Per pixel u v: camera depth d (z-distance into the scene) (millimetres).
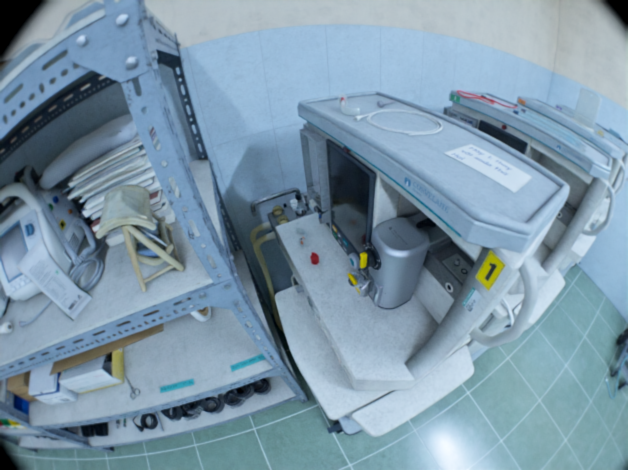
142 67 181
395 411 576
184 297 431
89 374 599
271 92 819
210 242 380
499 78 1147
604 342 1157
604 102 932
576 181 618
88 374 597
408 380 540
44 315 367
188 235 354
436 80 1033
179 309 444
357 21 723
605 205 1028
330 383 649
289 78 807
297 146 1020
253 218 1166
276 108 871
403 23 773
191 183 320
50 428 511
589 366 1083
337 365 685
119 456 925
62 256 423
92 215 455
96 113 553
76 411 577
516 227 254
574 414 896
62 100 416
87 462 807
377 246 532
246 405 1096
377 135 465
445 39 876
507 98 1291
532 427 955
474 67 1040
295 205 1066
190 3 469
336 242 873
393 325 644
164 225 486
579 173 502
